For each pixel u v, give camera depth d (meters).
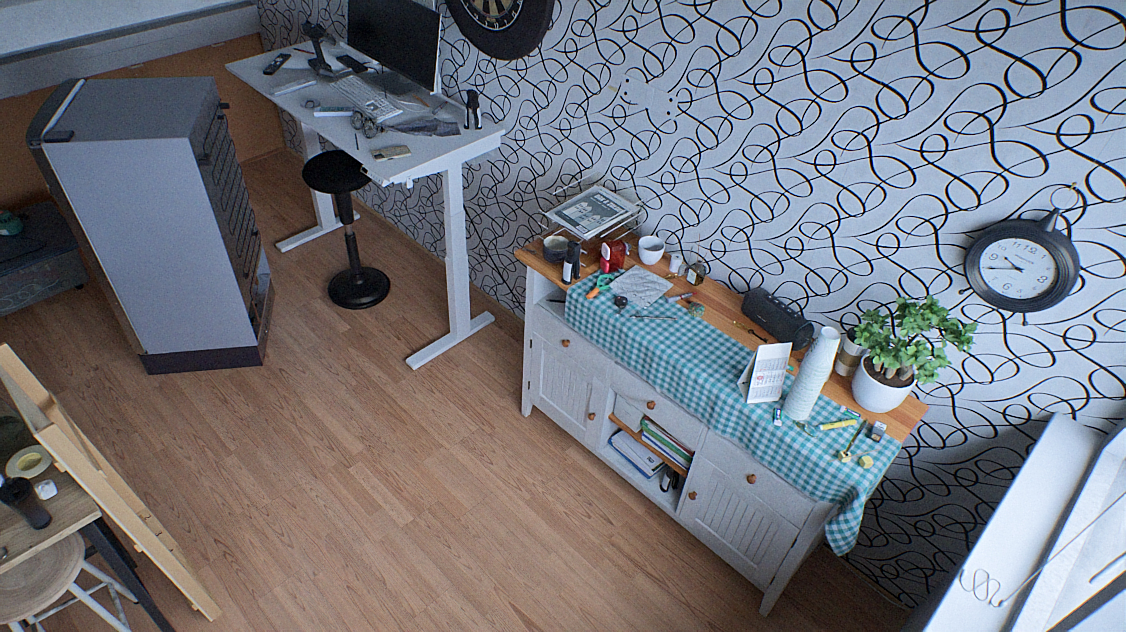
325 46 3.583
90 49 3.798
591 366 2.703
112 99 2.788
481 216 3.600
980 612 1.514
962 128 1.786
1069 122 1.618
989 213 1.835
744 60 2.133
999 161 1.761
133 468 3.012
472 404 3.355
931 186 1.910
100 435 3.128
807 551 2.364
